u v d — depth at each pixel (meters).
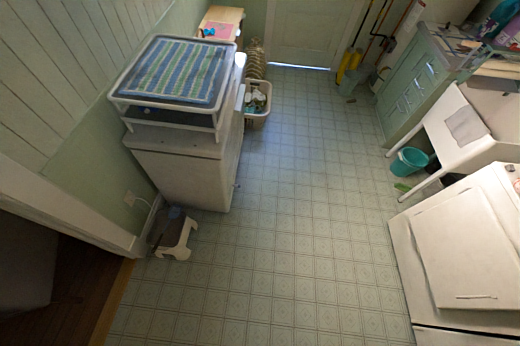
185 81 0.942
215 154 1.013
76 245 1.524
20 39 0.618
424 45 1.776
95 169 0.969
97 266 1.460
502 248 0.901
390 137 2.079
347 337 1.332
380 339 1.337
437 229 1.221
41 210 0.725
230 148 1.274
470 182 1.102
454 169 1.405
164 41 1.100
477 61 1.322
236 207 1.756
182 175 1.230
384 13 2.330
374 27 2.452
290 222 1.715
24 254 1.017
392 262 1.595
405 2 2.230
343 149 2.168
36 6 0.649
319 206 1.807
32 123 0.680
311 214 1.763
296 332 1.330
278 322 1.352
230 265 1.515
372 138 2.277
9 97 0.610
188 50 1.068
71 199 0.839
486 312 0.958
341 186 1.928
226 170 1.221
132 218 1.328
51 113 0.737
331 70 2.915
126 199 1.233
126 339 1.261
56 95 0.746
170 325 1.310
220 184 1.273
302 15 2.420
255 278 1.480
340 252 1.611
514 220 0.899
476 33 1.755
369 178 1.994
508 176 0.951
